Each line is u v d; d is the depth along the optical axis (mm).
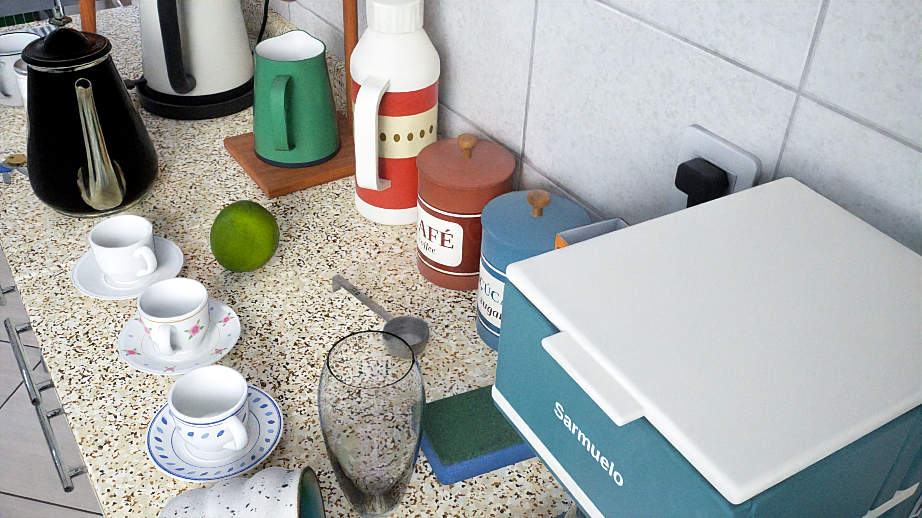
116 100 919
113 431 705
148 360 760
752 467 333
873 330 405
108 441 695
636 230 468
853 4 539
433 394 757
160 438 683
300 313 840
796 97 597
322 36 1242
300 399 745
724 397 364
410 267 910
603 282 428
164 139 1120
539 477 685
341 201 1012
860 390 371
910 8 508
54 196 929
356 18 1024
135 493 654
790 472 336
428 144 931
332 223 973
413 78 869
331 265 907
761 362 383
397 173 931
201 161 1076
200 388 695
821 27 563
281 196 1016
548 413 439
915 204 545
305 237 948
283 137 970
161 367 751
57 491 1735
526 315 431
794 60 589
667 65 691
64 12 3133
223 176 1048
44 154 910
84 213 947
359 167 881
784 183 518
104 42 909
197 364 753
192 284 781
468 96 959
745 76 629
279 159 1031
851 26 545
